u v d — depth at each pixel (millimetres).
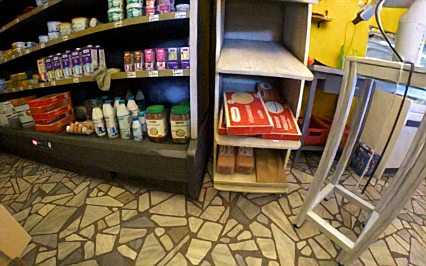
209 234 729
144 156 793
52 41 829
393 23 2125
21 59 1086
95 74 855
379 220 376
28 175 959
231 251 644
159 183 993
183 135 939
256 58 770
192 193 842
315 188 614
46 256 482
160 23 851
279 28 1026
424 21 255
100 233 666
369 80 571
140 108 1363
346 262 483
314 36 1151
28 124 1156
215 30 1202
